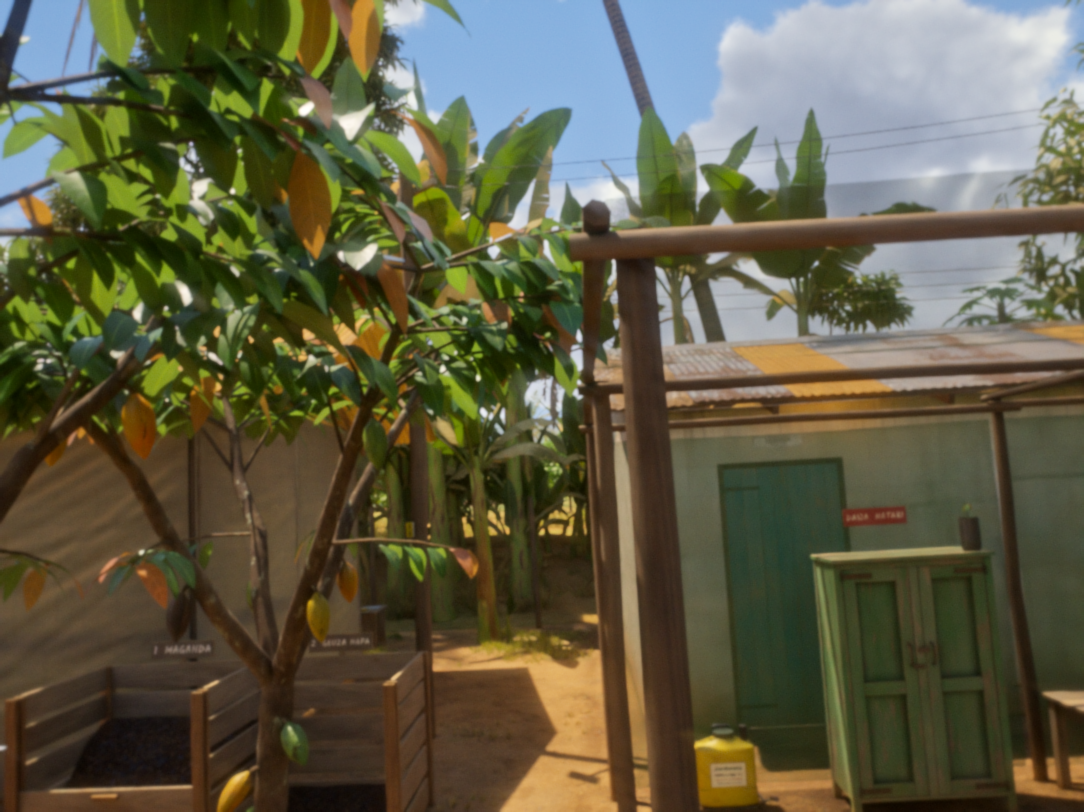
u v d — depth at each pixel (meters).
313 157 1.787
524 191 14.316
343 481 3.016
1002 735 4.595
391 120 18.195
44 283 1.648
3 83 1.468
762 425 6.740
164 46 1.686
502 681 8.790
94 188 1.525
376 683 5.328
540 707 7.585
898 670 4.701
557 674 8.990
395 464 14.393
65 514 5.816
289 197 1.824
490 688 8.486
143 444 2.276
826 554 5.117
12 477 2.087
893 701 4.684
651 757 1.433
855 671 4.672
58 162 2.228
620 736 3.294
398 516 14.288
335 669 5.350
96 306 1.804
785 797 5.020
